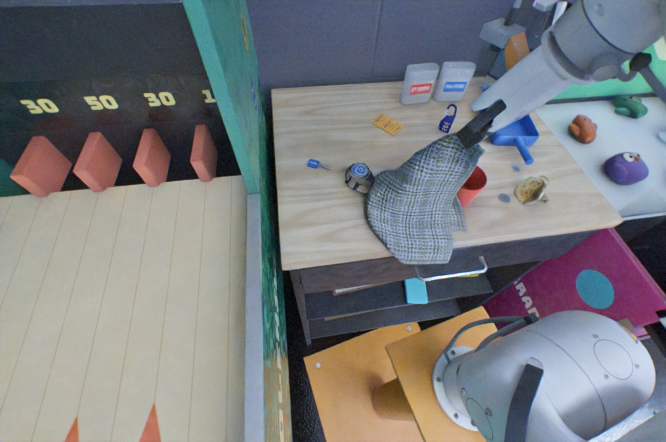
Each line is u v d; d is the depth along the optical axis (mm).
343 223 610
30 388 438
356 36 783
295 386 1222
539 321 312
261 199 539
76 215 575
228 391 449
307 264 571
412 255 583
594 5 259
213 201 606
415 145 747
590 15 262
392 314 1323
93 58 495
